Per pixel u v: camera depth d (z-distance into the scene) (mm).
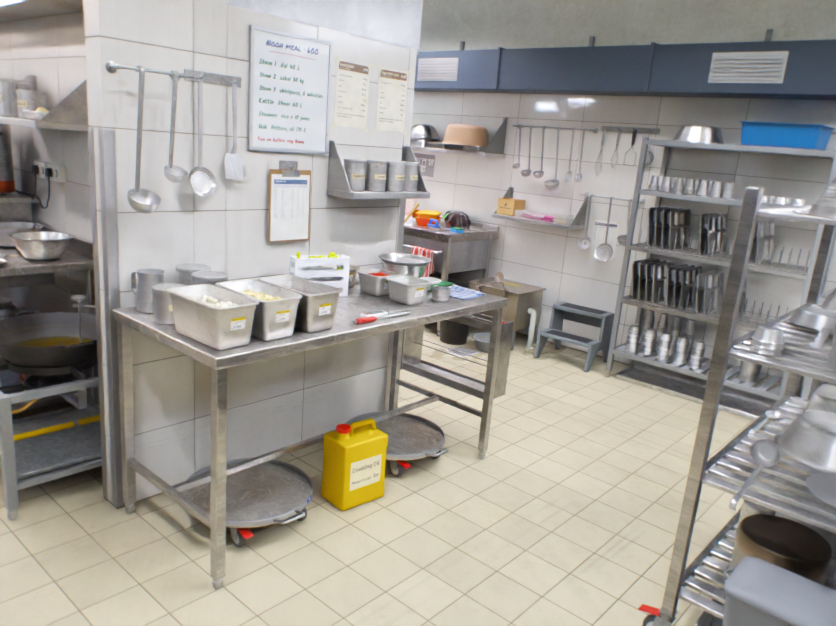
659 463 3578
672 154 4806
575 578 2546
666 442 3855
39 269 3082
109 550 2480
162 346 2728
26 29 3540
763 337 1959
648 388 4747
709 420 2005
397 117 3423
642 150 4506
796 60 3945
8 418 2509
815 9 4118
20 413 3534
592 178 5236
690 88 4359
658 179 4558
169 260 2666
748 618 1766
